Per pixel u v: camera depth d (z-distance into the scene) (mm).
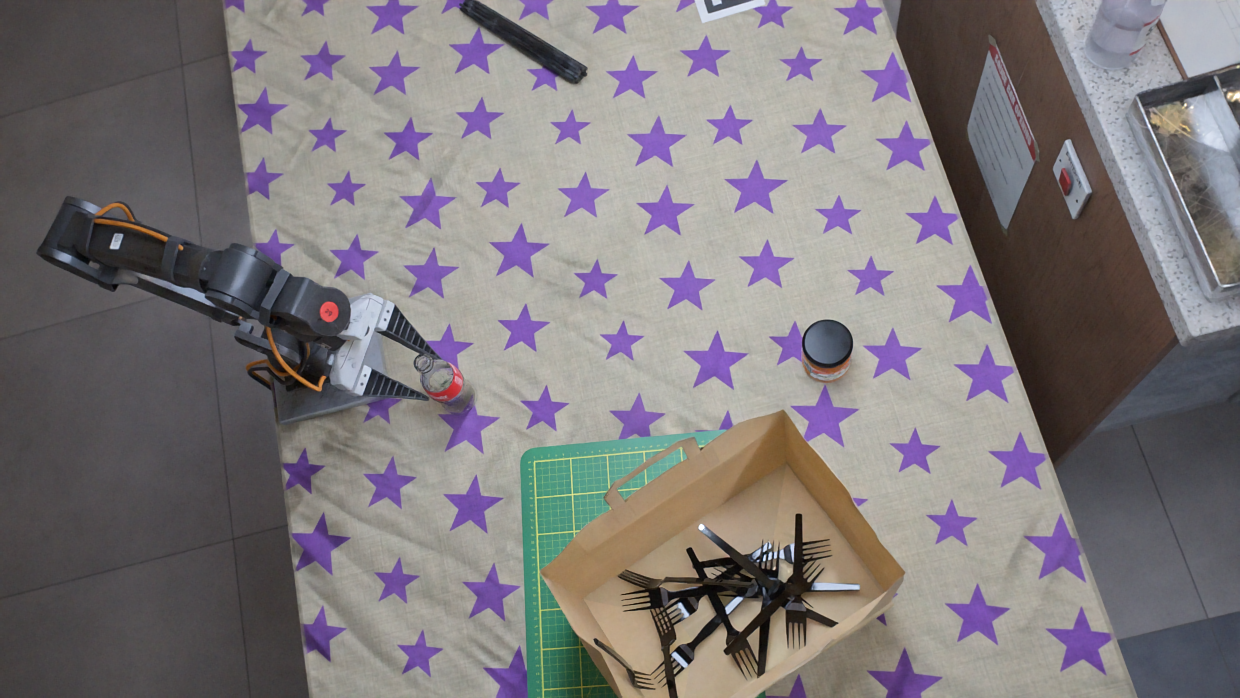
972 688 1402
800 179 1650
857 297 1581
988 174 2017
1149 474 2186
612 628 1484
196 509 2446
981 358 1529
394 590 1545
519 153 1730
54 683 2370
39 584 2444
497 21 1778
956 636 1424
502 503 1562
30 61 2895
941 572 1450
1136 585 2127
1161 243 1404
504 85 1772
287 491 1613
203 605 2377
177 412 2525
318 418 1641
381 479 1598
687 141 1696
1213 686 2055
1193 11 1490
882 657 1428
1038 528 1450
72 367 2599
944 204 1606
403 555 1559
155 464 2493
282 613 2347
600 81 1750
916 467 1496
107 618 2398
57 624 2410
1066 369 1879
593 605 1497
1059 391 1948
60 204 2745
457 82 1786
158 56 2842
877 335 1560
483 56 1795
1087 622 1407
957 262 1576
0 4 2969
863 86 1682
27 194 2768
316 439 1631
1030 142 1755
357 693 1509
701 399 1568
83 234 1407
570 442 1575
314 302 1324
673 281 1628
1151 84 1471
